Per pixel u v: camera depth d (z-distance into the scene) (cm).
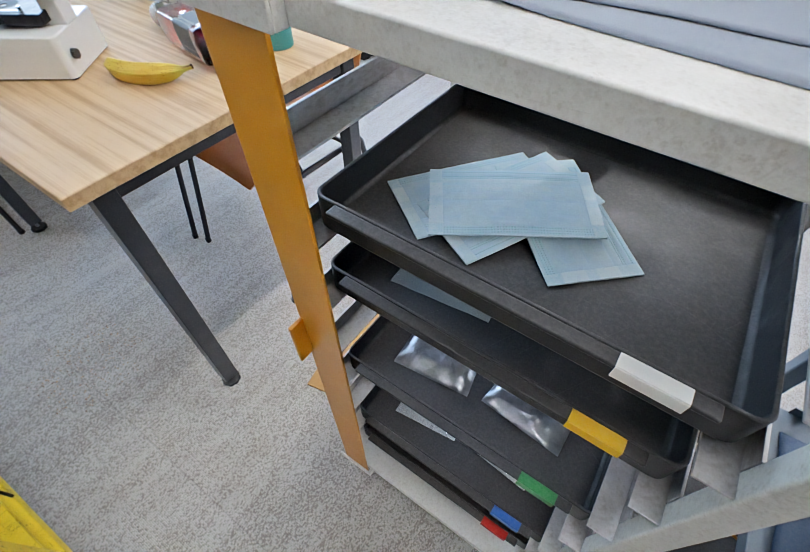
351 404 65.4
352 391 76.6
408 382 66.1
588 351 30.0
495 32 18.7
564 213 42.7
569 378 44.4
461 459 79.2
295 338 52.5
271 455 108.3
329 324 48.0
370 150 44.6
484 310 36.3
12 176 175.5
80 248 151.3
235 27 24.7
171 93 77.2
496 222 42.0
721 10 20.3
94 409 114.7
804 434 68.2
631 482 48.3
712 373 33.5
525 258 40.7
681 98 15.4
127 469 105.4
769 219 45.1
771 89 16.0
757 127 14.4
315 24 22.3
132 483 103.4
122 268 146.0
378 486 104.4
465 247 40.8
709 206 46.2
